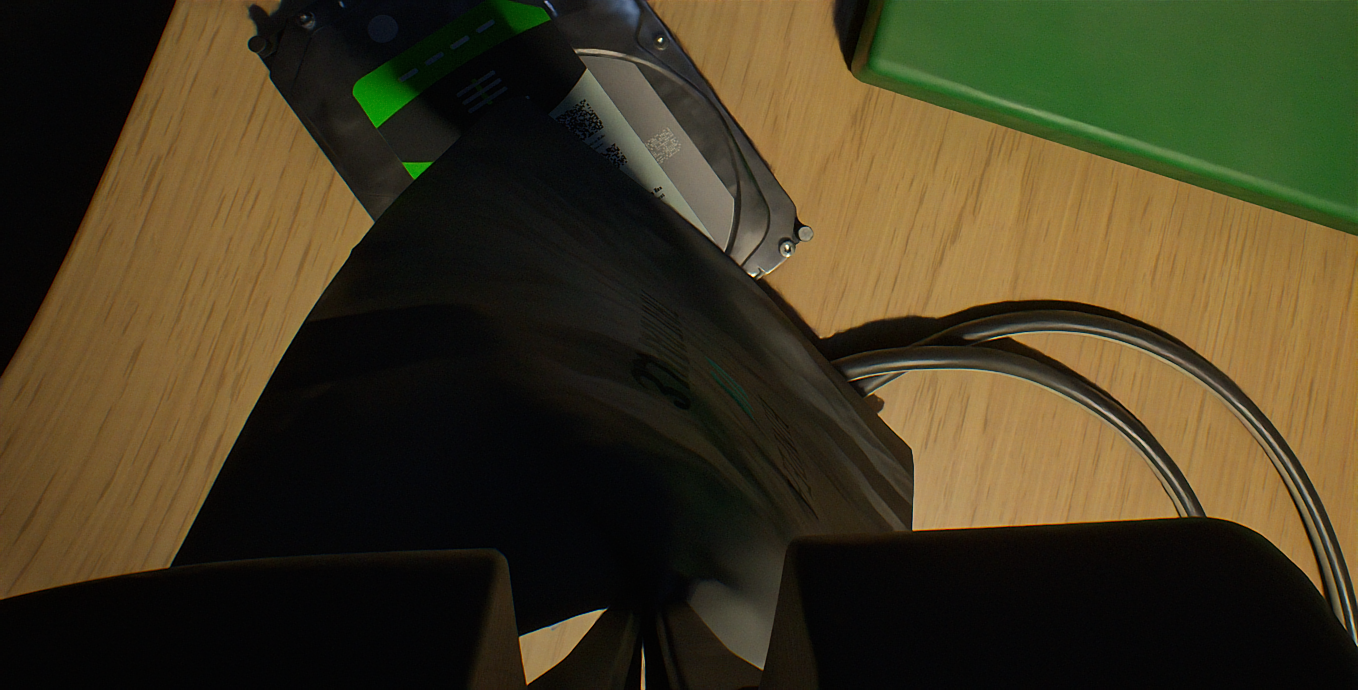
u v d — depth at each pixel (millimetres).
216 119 299
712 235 301
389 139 288
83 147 1079
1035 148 345
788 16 336
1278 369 351
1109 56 322
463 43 295
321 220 301
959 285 334
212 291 293
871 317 327
